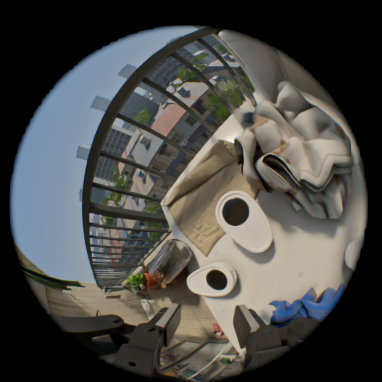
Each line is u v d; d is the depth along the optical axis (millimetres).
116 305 1175
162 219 521
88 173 208
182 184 252
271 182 94
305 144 68
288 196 92
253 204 128
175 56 85
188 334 909
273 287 100
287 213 116
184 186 252
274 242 122
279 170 85
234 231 138
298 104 53
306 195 72
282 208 123
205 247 202
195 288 163
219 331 655
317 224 76
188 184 245
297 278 77
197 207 236
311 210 73
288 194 96
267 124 97
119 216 383
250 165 102
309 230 85
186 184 247
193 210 242
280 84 54
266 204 142
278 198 129
